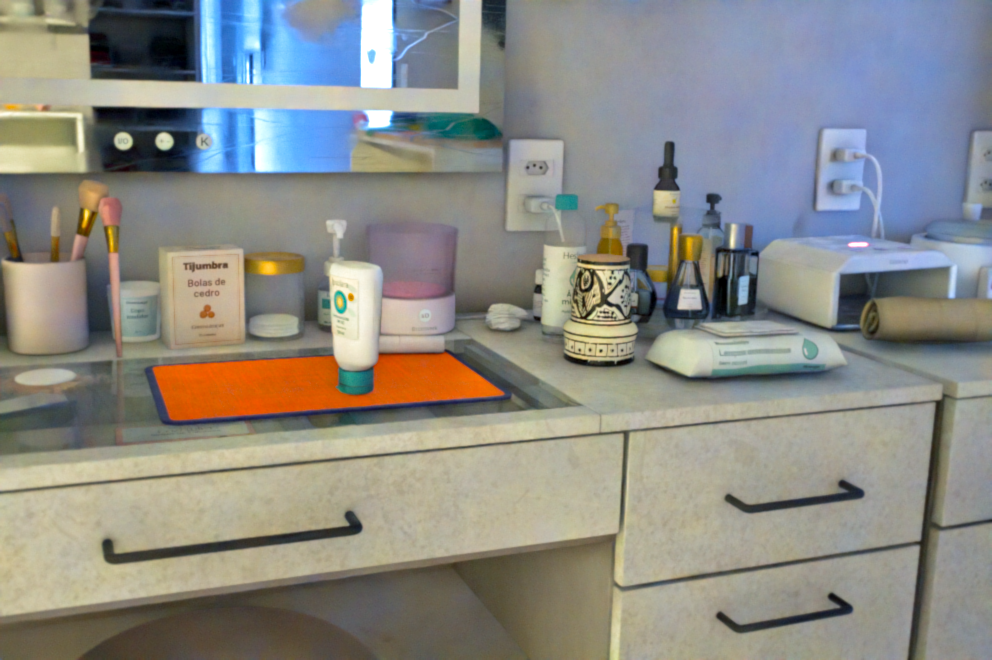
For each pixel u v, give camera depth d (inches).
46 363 46.78
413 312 53.14
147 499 36.02
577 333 48.66
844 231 67.87
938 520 49.48
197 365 46.56
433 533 40.09
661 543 43.88
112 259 48.14
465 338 53.61
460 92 55.66
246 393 42.57
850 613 46.32
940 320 53.02
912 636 51.16
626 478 42.76
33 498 34.70
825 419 45.66
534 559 51.09
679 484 43.63
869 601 48.60
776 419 44.74
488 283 59.87
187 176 53.03
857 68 65.84
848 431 46.24
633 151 61.49
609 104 60.39
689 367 45.74
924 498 48.57
